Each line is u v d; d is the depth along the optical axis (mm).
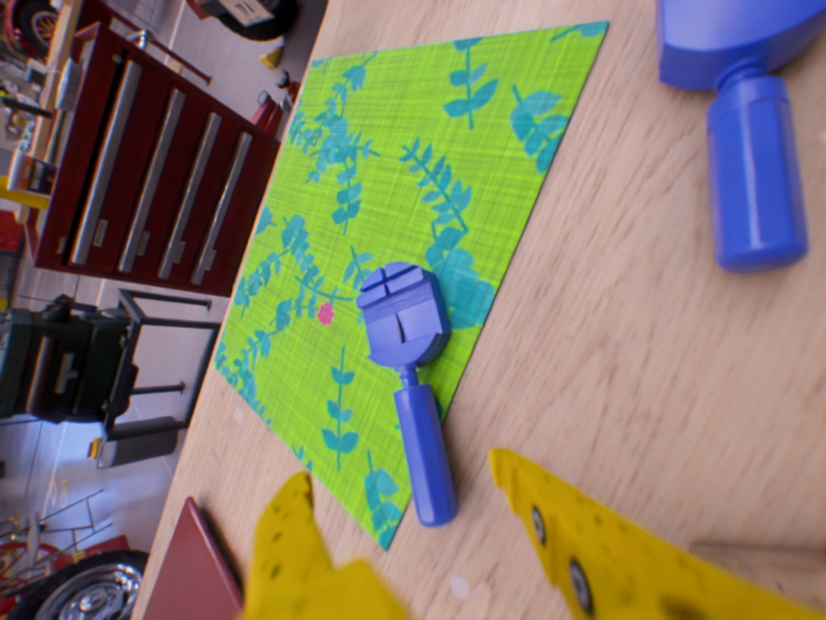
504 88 166
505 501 144
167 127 898
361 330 201
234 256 1242
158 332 2665
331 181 234
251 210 1215
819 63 105
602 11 146
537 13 163
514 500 82
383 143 210
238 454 261
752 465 103
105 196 883
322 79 256
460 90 181
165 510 321
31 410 1408
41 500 4278
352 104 232
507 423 147
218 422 284
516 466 82
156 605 281
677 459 113
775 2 96
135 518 2501
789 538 96
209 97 966
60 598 1678
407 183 194
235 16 1579
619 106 137
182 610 256
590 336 133
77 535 3257
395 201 198
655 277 123
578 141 145
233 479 261
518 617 135
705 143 119
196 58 2973
